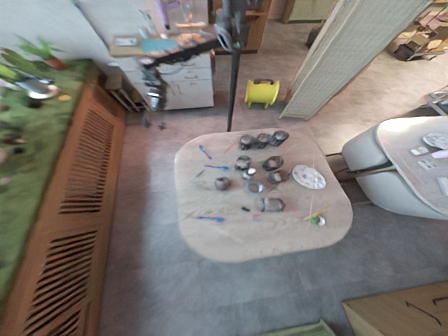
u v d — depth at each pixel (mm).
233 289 1190
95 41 1368
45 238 859
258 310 1137
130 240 1327
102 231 1261
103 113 1549
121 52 1221
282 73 2515
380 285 1228
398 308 1040
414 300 1091
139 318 1099
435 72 2652
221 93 2245
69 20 1203
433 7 2276
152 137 1843
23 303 723
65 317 884
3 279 682
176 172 862
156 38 1338
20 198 850
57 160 992
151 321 1093
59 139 1039
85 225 1119
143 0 1142
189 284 1197
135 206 1461
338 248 1343
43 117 1126
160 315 1109
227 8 486
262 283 1213
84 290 1036
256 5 523
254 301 1160
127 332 1064
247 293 1181
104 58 1524
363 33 999
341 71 1279
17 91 1246
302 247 705
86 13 1174
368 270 1273
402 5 850
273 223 750
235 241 708
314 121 2037
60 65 1367
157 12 1221
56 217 935
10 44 1311
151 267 1241
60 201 976
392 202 1000
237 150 942
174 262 1261
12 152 989
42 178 908
